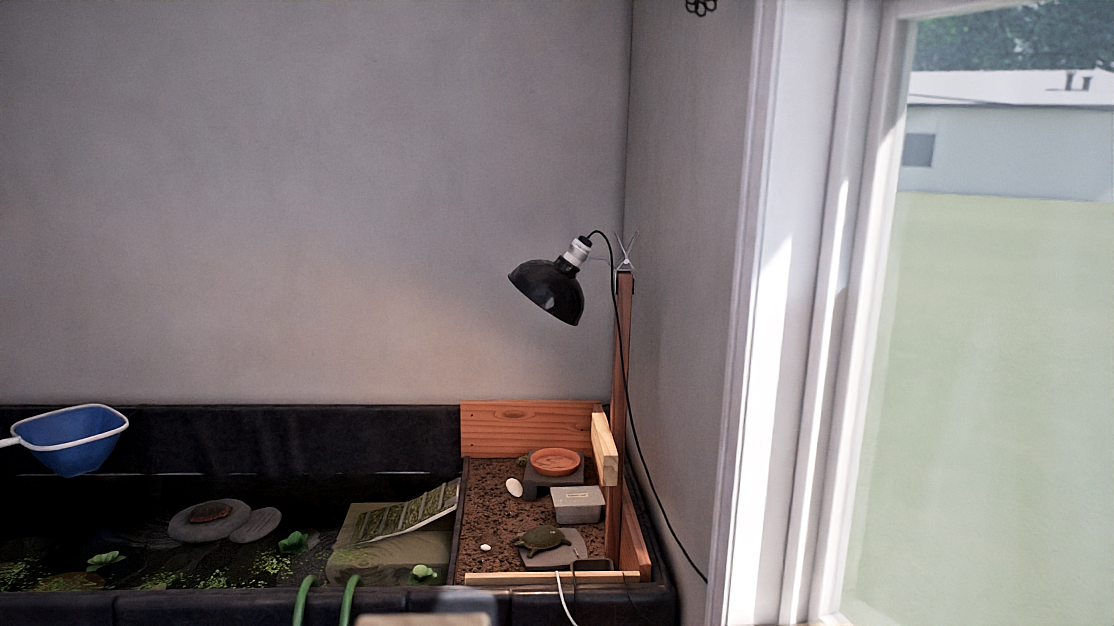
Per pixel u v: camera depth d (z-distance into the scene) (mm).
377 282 2680
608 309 2753
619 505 2019
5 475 2704
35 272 2606
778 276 1197
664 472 1926
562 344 2777
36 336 2663
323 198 2595
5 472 2701
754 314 1215
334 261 2653
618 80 2549
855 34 1077
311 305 2688
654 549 1864
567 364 2798
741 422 1263
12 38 2413
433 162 2585
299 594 1631
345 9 2446
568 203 2646
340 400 2785
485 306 2724
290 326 2704
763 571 1334
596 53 2523
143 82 2468
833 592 1293
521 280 1804
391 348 2745
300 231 2620
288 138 2538
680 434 1748
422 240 2651
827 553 1265
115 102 2479
